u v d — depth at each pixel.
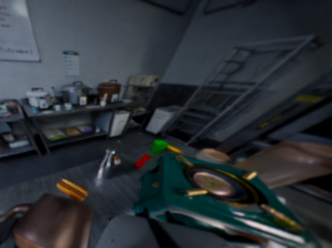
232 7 1.464
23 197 0.461
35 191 0.485
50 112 1.348
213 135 2.135
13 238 0.347
